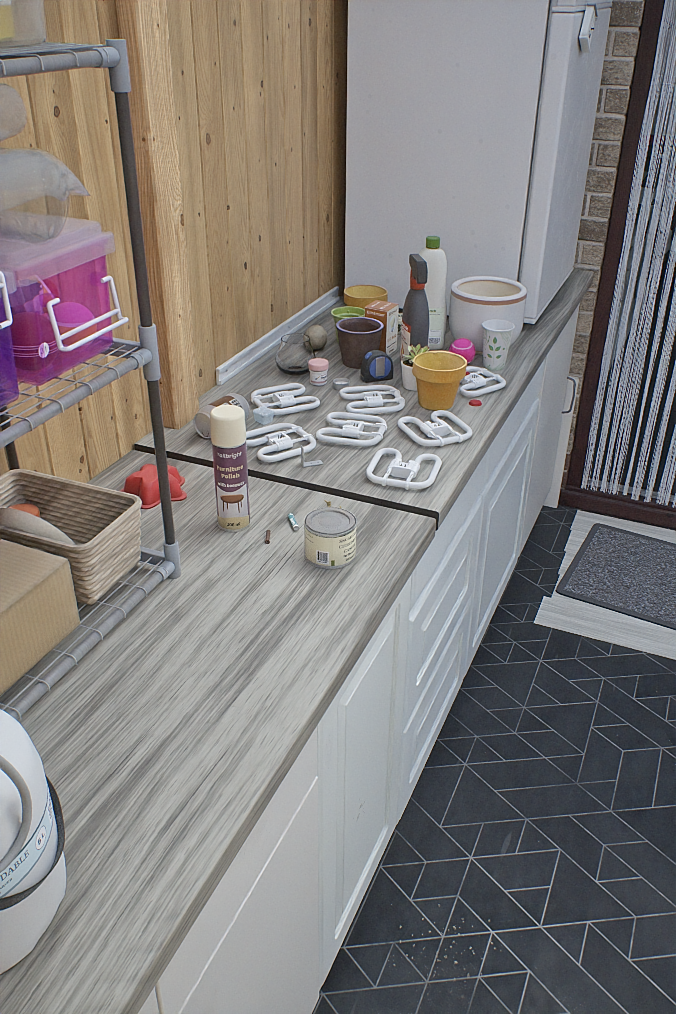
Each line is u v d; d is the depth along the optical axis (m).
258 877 1.190
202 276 1.947
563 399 3.101
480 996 1.753
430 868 2.005
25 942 0.867
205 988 1.092
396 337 2.291
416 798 2.175
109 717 1.171
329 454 1.800
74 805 1.046
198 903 0.959
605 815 2.136
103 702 1.195
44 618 1.196
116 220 1.631
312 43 2.189
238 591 1.413
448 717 2.415
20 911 0.846
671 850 2.051
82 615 1.357
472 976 1.788
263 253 2.186
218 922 1.085
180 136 1.760
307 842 1.363
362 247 2.508
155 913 0.927
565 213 2.493
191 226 1.865
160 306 1.762
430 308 2.244
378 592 1.414
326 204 2.467
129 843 1.001
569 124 2.262
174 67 1.695
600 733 2.368
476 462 1.825
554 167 2.206
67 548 1.246
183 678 1.237
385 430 1.881
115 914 0.925
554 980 1.782
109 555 1.314
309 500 1.661
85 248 1.568
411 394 2.063
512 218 2.302
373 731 1.601
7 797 0.801
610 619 2.784
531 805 2.160
